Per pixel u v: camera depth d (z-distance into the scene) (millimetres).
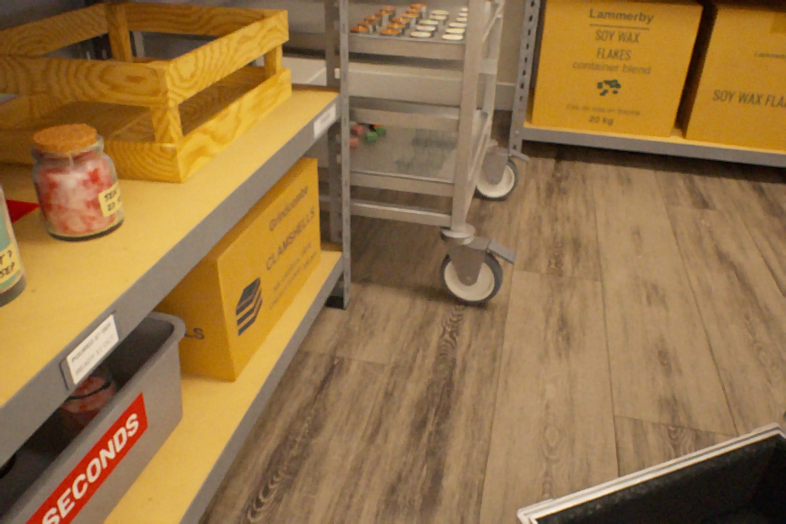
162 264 577
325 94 1027
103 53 1213
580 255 1461
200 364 873
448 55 1077
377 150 1385
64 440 773
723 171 1926
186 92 698
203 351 859
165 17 989
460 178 1156
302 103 983
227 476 896
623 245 1507
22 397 425
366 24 1221
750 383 1092
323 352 1138
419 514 850
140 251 584
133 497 707
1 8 966
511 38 2269
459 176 1154
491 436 974
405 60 1566
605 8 1741
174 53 1452
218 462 759
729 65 1737
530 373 1103
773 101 1751
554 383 1082
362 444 954
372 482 894
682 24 1719
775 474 740
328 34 1028
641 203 1712
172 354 745
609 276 1385
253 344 915
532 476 909
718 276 1396
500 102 2377
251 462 919
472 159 1304
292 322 996
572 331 1210
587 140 1899
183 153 709
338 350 1144
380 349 1150
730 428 999
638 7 1722
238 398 847
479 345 1167
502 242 1505
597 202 1710
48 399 451
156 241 601
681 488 695
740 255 1480
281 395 1041
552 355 1146
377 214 1233
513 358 1137
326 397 1039
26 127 838
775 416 1023
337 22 1309
